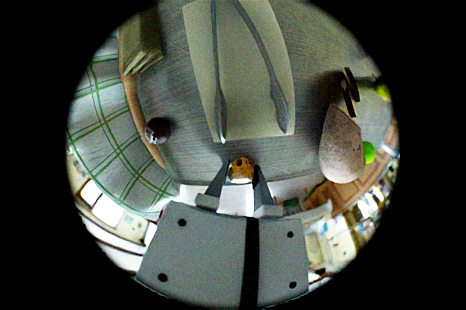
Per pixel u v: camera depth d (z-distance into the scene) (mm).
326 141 77
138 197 97
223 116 97
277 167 145
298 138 114
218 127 77
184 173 167
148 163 139
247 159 126
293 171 149
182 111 103
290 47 54
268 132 104
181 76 80
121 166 82
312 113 93
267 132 105
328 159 76
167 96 92
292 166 143
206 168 153
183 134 121
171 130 118
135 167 111
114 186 62
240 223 57
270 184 1520
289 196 1802
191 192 1843
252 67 71
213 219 57
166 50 59
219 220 57
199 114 105
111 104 62
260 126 102
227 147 128
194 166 153
